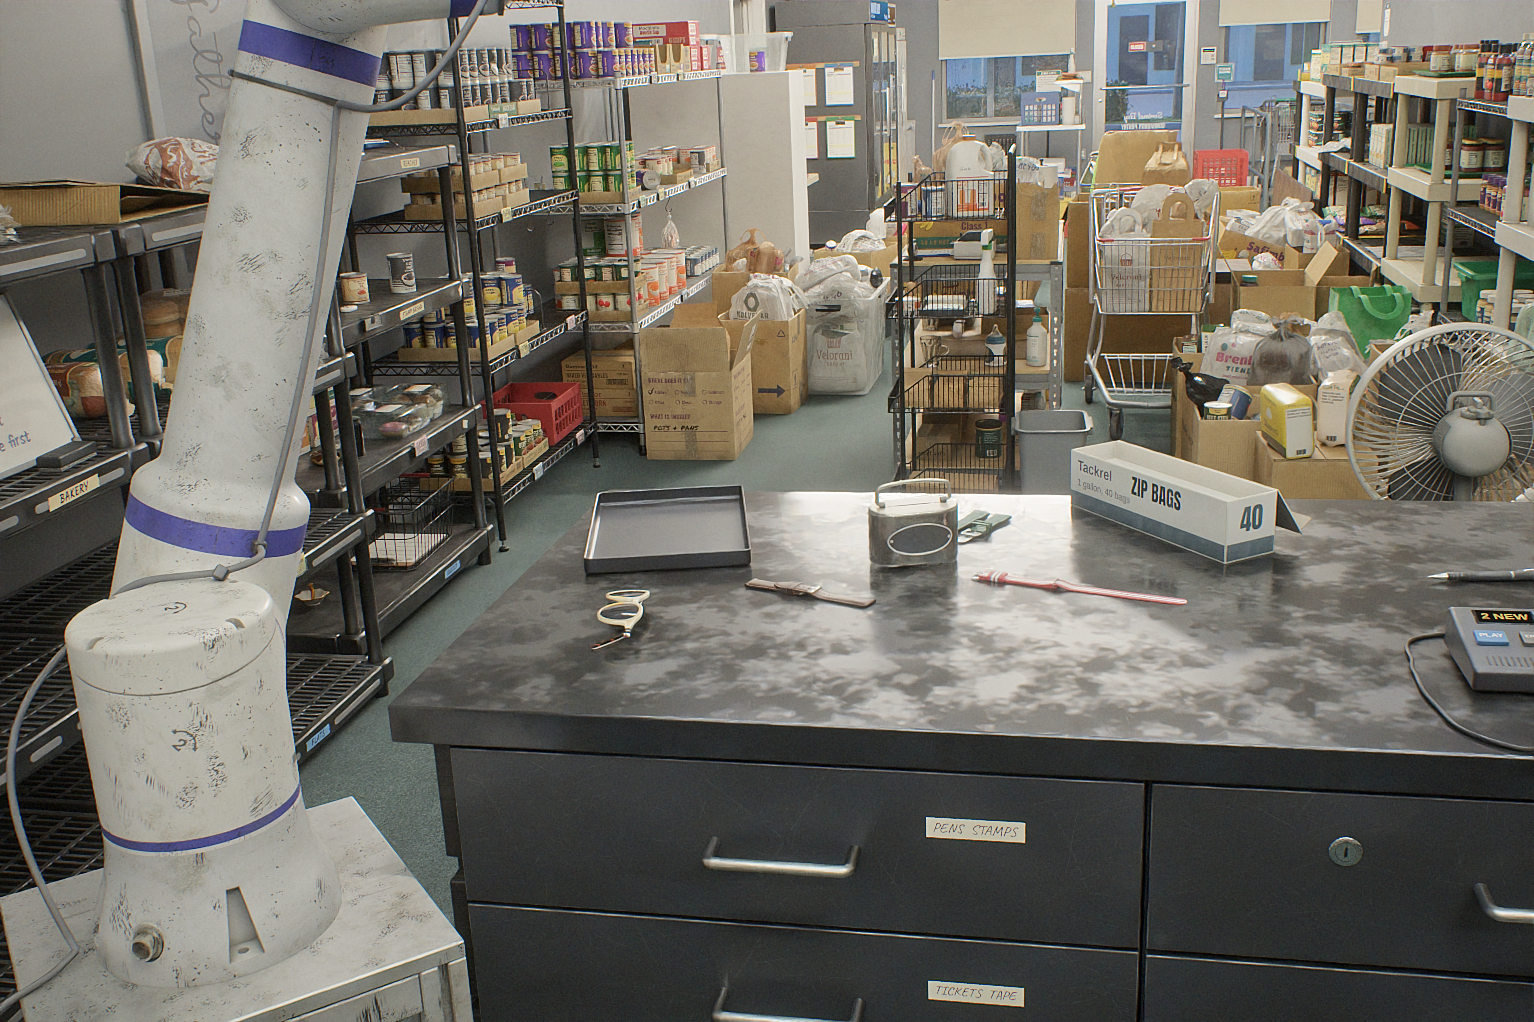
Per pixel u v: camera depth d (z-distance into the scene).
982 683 1.361
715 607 1.577
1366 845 1.232
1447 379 3.018
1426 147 6.907
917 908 1.332
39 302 3.528
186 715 1.150
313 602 4.376
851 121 11.922
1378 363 3.074
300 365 1.285
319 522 3.856
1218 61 15.643
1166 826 1.262
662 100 8.018
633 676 1.411
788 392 6.971
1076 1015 1.332
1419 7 8.583
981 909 1.320
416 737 1.376
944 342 5.852
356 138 1.300
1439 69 6.175
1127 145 8.307
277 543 1.346
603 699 1.364
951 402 5.054
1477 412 2.905
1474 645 1.317
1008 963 1.330
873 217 8.755
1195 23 15.615
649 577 1.677
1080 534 1.756
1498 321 4.851
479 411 4.947
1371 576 1.581
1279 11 15.374
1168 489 1.698
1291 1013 1.291
